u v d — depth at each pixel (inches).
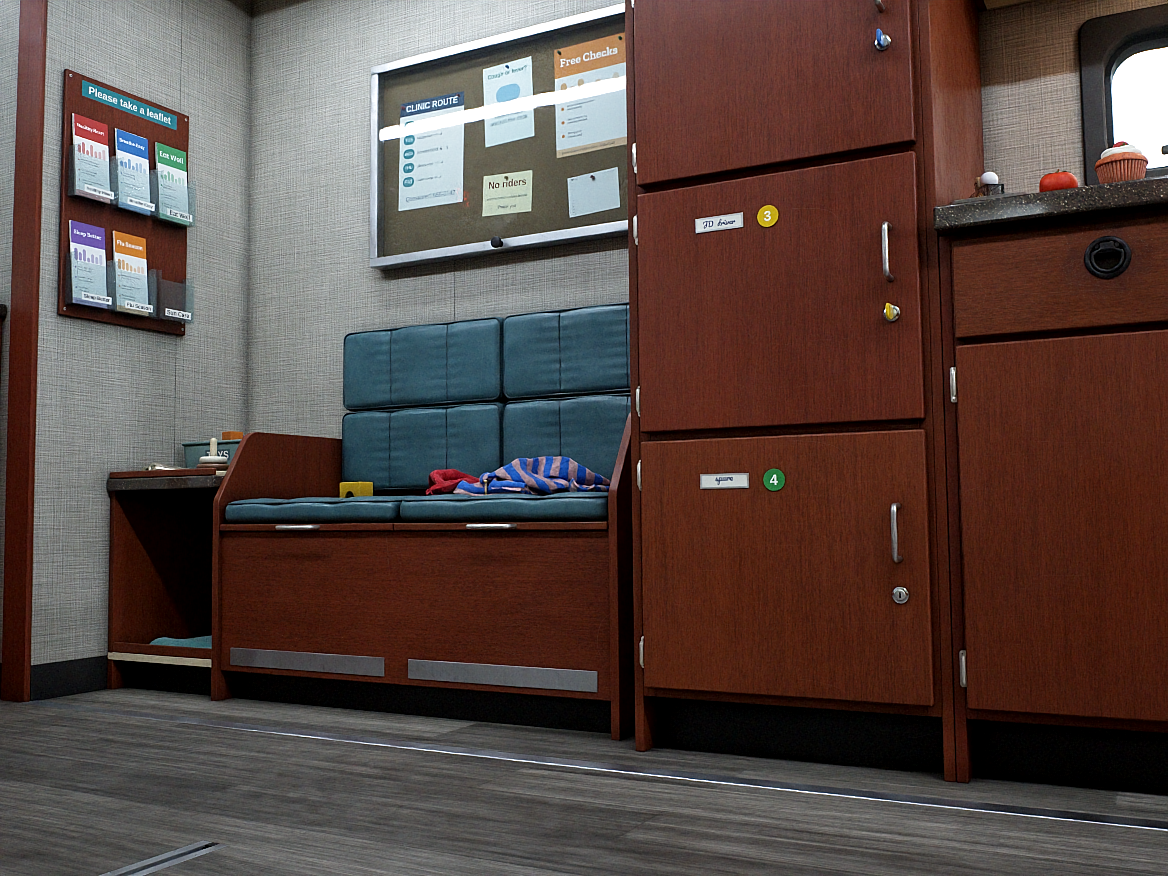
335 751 79.48
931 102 71.25
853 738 73.66
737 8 77.16
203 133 123.83
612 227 104.36
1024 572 66.27
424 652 91.64
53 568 105.01
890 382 70.70
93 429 109.60
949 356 69.84
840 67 73.41
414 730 87.02
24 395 104.12
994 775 69.36
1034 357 66.69
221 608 102.83
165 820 61.61
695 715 79.05
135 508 112.68
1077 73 87.47
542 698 87.83
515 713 88.92
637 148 80.26
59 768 74.69
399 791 67.73
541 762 75.00
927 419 70.26
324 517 97.02
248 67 130.38
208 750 80.19
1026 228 68.08
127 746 81.80
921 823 59.38
